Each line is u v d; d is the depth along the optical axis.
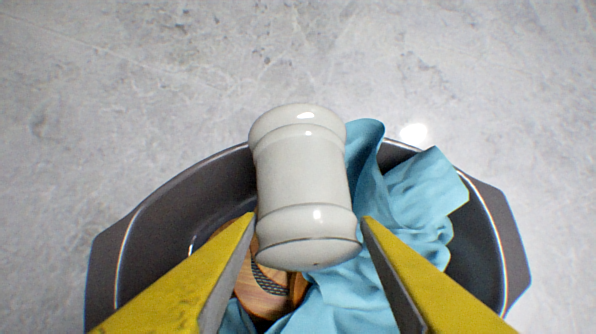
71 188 0.284
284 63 0.342
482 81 0.354
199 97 0.322
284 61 0.343
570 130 0.343
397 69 0.350
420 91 0.344
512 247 0.219
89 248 0.270
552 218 0.310
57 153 0.293
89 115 0.307
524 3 0.396
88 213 0.278
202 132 0.310
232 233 0.108
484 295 0.221
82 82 0.317
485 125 0.337
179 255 0.258
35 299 0.255
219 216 0.277
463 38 0.371
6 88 0.309
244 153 0.232
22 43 0.326
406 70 0.351
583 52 0.378
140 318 0.061
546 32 0.384
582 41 0.383
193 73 0.330
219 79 0.330
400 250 0.096
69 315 0.253
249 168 0.253
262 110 0.322
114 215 0.280
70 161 0.291
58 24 0.336
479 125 0.336
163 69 0.328
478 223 0.233
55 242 0.269
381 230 0.113
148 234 0.221
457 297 0.071
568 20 0.392
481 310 0.066
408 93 0.342
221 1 0.361
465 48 0.367
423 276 0.080
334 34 0.359
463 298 0.070
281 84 0.333
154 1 0.354
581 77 0.366
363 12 0.372
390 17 0.373
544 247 0.300
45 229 0.272
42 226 0.272
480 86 0.352
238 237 0.104
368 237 0.114
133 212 0.207
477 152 0.326
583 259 0.299
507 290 0.209
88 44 0.331
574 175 0.326
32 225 0.272
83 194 0.283
